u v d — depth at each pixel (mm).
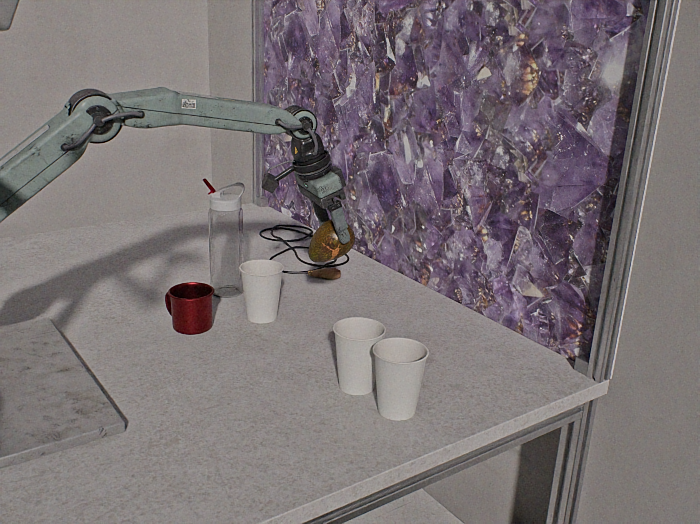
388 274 1798
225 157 2568
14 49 2174
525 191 1436
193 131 2588
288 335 1463
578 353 1396
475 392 1284
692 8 1167
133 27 2358
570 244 1368
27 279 1678
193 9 2456
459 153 1569
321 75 1946
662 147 1249
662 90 1168
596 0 1238
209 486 1016
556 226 1388
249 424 1163
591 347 1333
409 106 1676
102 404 1165
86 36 2282
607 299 1294
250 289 1480
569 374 1359
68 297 1593
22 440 1067
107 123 1111
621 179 1222
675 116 1221
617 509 1460
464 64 1513
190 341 1422
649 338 1334
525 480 1653
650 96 1155
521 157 1430
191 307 1423
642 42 1182
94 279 1694
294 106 1289
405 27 1642
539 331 1468
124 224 2080
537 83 1368
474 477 1793
